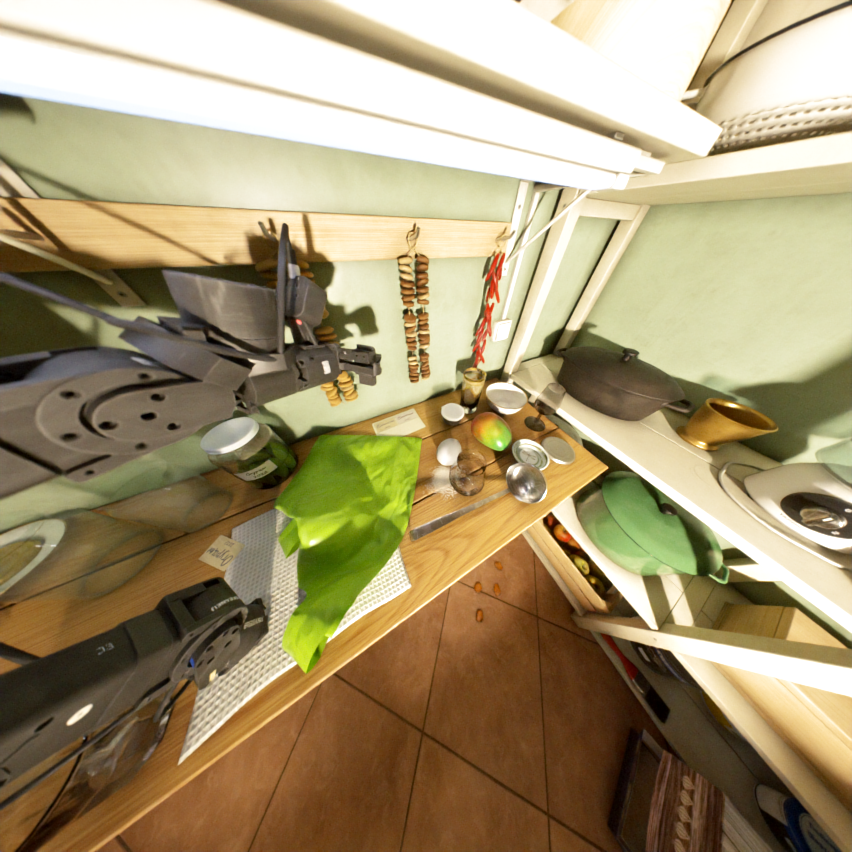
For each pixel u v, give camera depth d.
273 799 0.569
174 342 0.128
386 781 0.591
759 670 0.370
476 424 0.512
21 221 0.190
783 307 0.403
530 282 0.560
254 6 0.094
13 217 0.188
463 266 0.439
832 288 0.359
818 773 0.385
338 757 0.616
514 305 0.588
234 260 0.268
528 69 0.133
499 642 0.795
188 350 0.129
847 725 0.350
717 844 0.417
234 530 0.376
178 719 0.232
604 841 0.538
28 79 0.081
